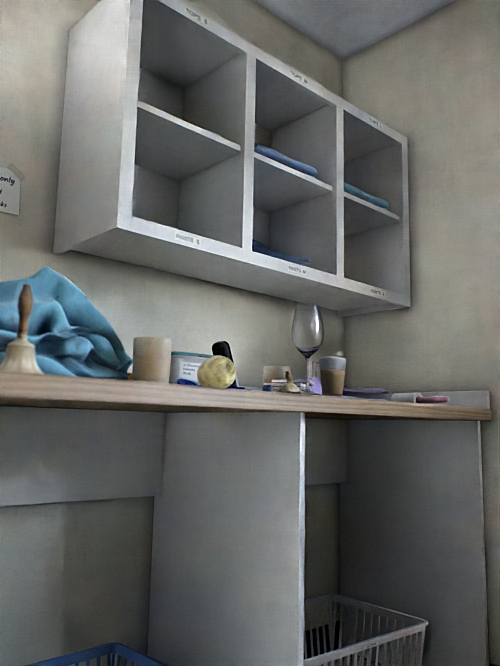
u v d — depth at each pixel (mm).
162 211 1949
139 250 1714
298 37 2528
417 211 2351
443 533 2085
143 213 1898
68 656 1481
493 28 2213
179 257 1777
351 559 2341
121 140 1483
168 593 1725
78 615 1633
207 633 1589
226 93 1884
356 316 2501
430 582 2097
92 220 1540
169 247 1679
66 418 1622
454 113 2287
